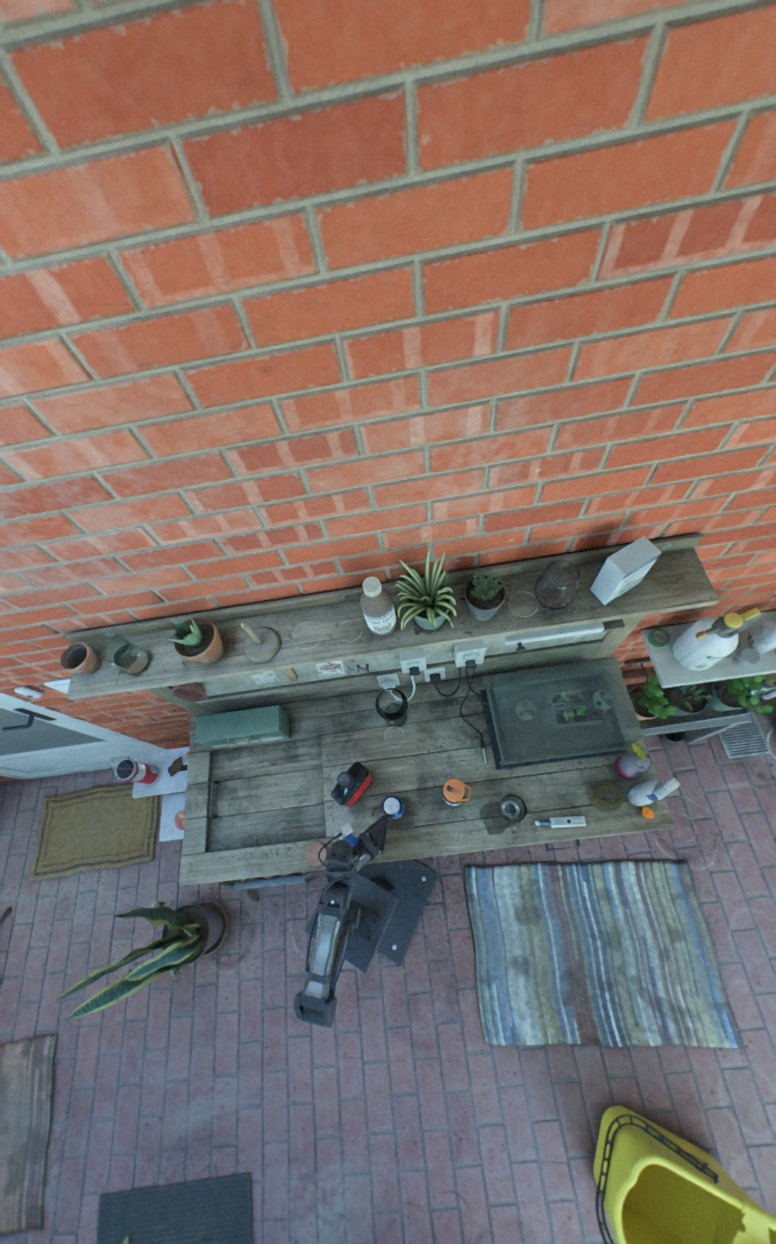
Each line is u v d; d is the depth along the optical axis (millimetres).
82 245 487
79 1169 1960
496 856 2246
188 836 1618
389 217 494
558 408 740
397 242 515
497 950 2085
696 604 1077
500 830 1504
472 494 905
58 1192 1940
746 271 582
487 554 1096
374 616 1040
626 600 1101
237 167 446
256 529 931
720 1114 1792
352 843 1374
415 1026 2017
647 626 1613
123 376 621
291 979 2143
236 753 1749
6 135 411
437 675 1616
